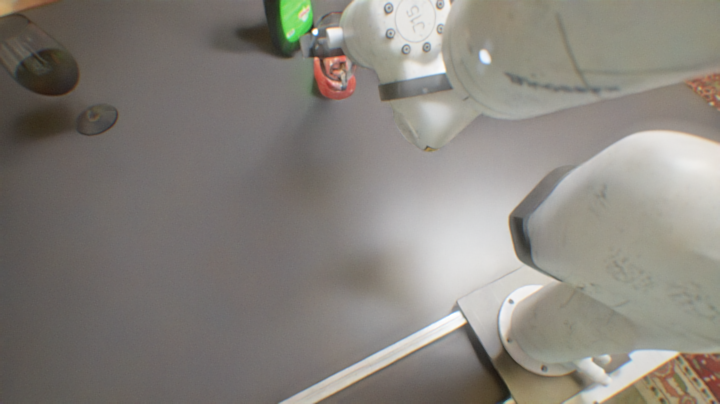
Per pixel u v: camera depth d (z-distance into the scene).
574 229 0.205
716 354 1.204
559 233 0.225
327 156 0.708
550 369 0.496
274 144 0.724
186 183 0.685
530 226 0.314
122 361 0.544
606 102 0.759
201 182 0.686
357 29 0.320
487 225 0.635
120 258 0.619
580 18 0.099
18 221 0.655
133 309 0.579
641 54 0.096
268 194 0.671
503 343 0.519
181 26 0.894
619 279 0.189
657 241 0.169
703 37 0.083
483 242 0.621
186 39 0.872
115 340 0.558
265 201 0.665
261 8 0.921
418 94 0.308
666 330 0.274
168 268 0.609
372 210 0.652
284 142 0.726
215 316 0.572
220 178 0.689
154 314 0.575
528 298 0.488
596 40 0.100
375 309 0.572
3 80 0.819
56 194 0.679
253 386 0.525
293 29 0.796
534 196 0.306
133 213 0.658
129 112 0.769
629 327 0.314
